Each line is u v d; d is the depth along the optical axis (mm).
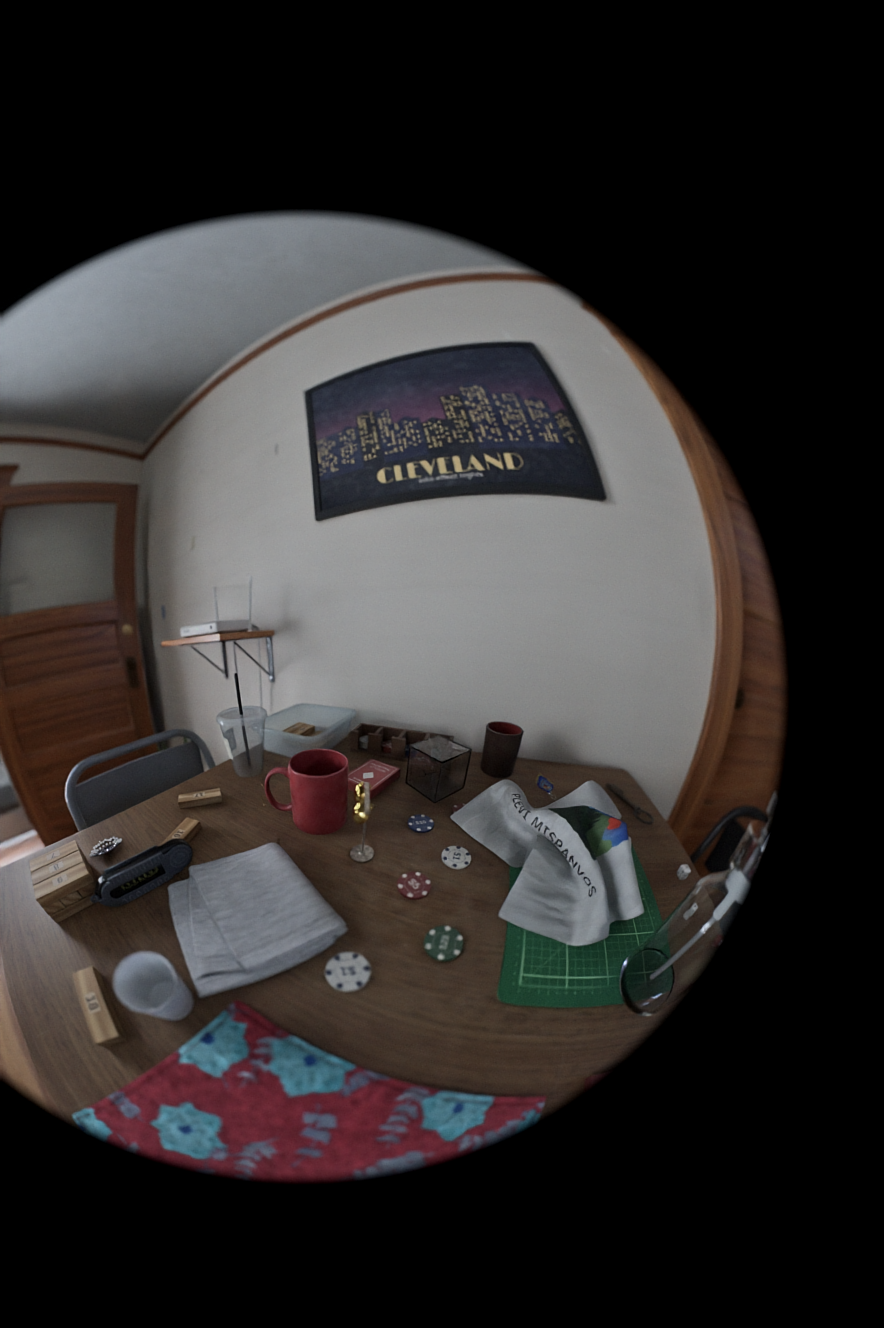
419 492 455
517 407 232
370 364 355
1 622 685
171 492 1000
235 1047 74
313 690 784
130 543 1086
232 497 788
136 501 1036
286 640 799
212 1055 64
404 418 398
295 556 709
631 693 284
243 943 165
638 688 270
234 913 197
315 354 422
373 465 492
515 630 439
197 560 969
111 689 1172
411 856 271
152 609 1283
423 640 569
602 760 346
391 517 528
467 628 503
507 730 423
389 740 575
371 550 582
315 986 133
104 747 1156
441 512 459
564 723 403
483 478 365
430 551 503
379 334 291
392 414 408
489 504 390
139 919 182
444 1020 81
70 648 984
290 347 443
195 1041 73
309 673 778
